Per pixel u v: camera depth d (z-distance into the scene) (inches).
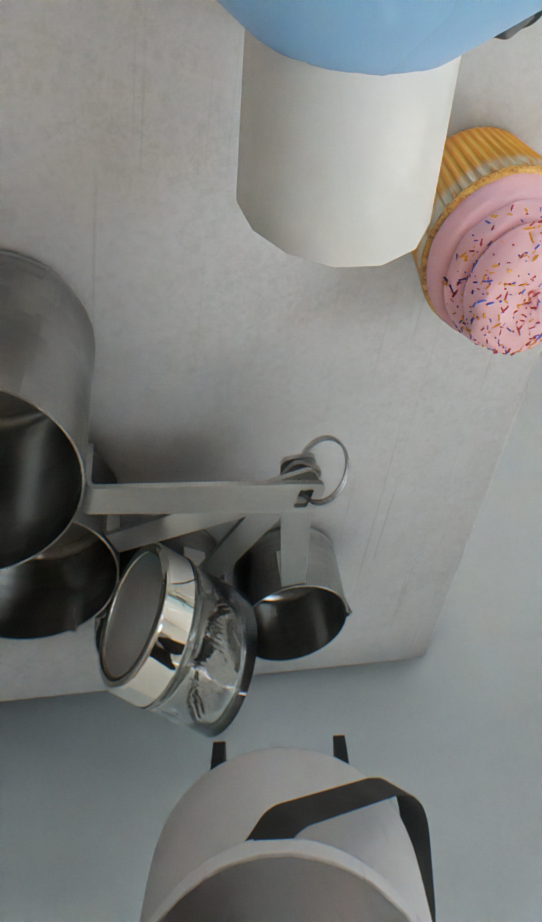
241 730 14.58
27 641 13.23
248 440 11.62
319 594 13.45
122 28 8.11
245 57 5.52
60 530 8.69
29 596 11.49
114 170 8.94
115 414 10.89
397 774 14.31
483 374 11.75
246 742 14.42
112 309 9.95
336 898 5.08
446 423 12.18
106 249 9.47
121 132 8.71
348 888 5.19
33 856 12.59
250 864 5.33
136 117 8.65
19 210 9.00
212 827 6.48
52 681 13.96
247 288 10.15
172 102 8.63
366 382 11.41
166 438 11.30
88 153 8.78
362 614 14.55
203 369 10.74
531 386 23.76
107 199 9.12
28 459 10.00
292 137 5.15
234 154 9.10
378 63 4.55
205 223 9.52
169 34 8.23
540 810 14.13
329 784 6.83
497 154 8.77
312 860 5.35
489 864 13.33
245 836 6.24
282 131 5.21
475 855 13.41
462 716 15.33
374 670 15.85
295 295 10.34
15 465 9.97
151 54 8.31
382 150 5.05
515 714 15.50
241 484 9.05
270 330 10.58
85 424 8.55
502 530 19.17
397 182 5.20
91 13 7.98
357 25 3.99
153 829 13.11
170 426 11.19
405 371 11.43
